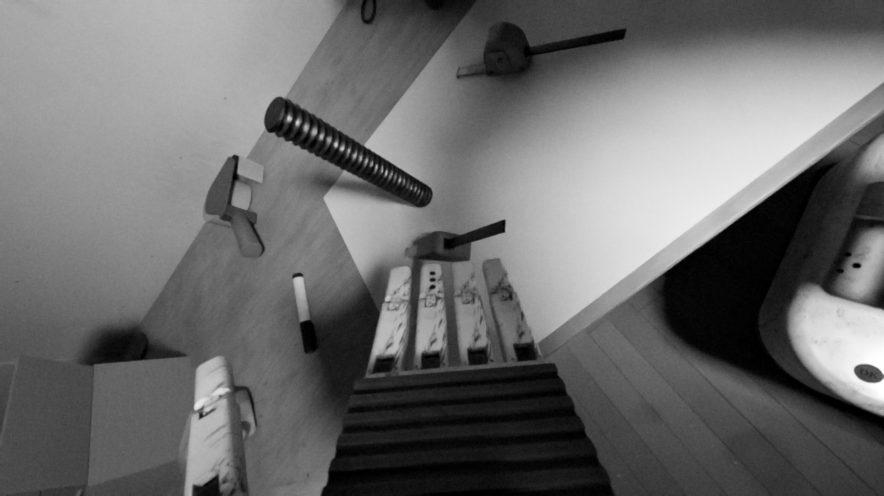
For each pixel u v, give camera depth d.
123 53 0.529
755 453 0.774
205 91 0.624
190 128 0.657
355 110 0.534
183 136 0.661
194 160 0.706
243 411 0.501
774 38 0.240
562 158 0.315
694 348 0.874
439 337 0.140
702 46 0.266
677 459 0.850
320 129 0.260
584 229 0.291
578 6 0.337
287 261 0.563
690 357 0.875
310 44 0.656
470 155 0.379
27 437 0.448
